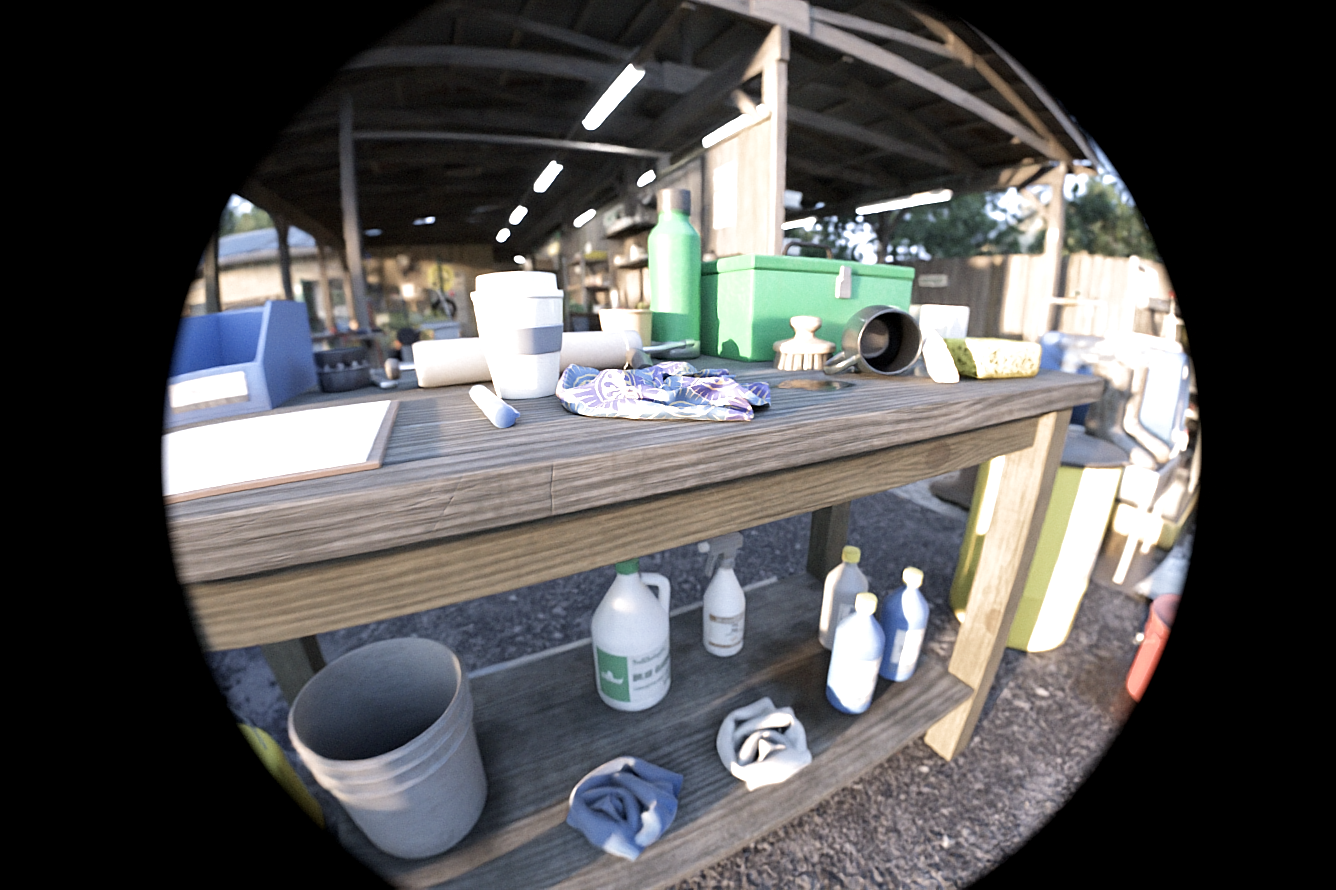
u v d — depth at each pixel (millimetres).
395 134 3098
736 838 588
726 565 903
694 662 932
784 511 453
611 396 390
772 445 352
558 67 3112
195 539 192
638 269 4934
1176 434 1684
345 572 282
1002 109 4137
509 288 415
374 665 636
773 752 692
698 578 1607
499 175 8441
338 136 4350
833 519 1149
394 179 5727
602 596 1509
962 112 4470
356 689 619
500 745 732
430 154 4866
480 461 273
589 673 902
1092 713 943
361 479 244
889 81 4266
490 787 656
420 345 511
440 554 309
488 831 586
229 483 225
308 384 581
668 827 606
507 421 348
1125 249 5791
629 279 5210
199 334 482
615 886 523
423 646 651
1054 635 1160
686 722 789
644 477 307
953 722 877
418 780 488
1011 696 1045
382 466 265
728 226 3326
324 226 8221
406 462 272
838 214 7570
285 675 647
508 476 265
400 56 2606
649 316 719
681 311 762
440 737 516
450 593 320
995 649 802
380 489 234
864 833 763
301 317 574
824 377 586
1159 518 1647
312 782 800
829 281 774
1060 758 844
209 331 514
